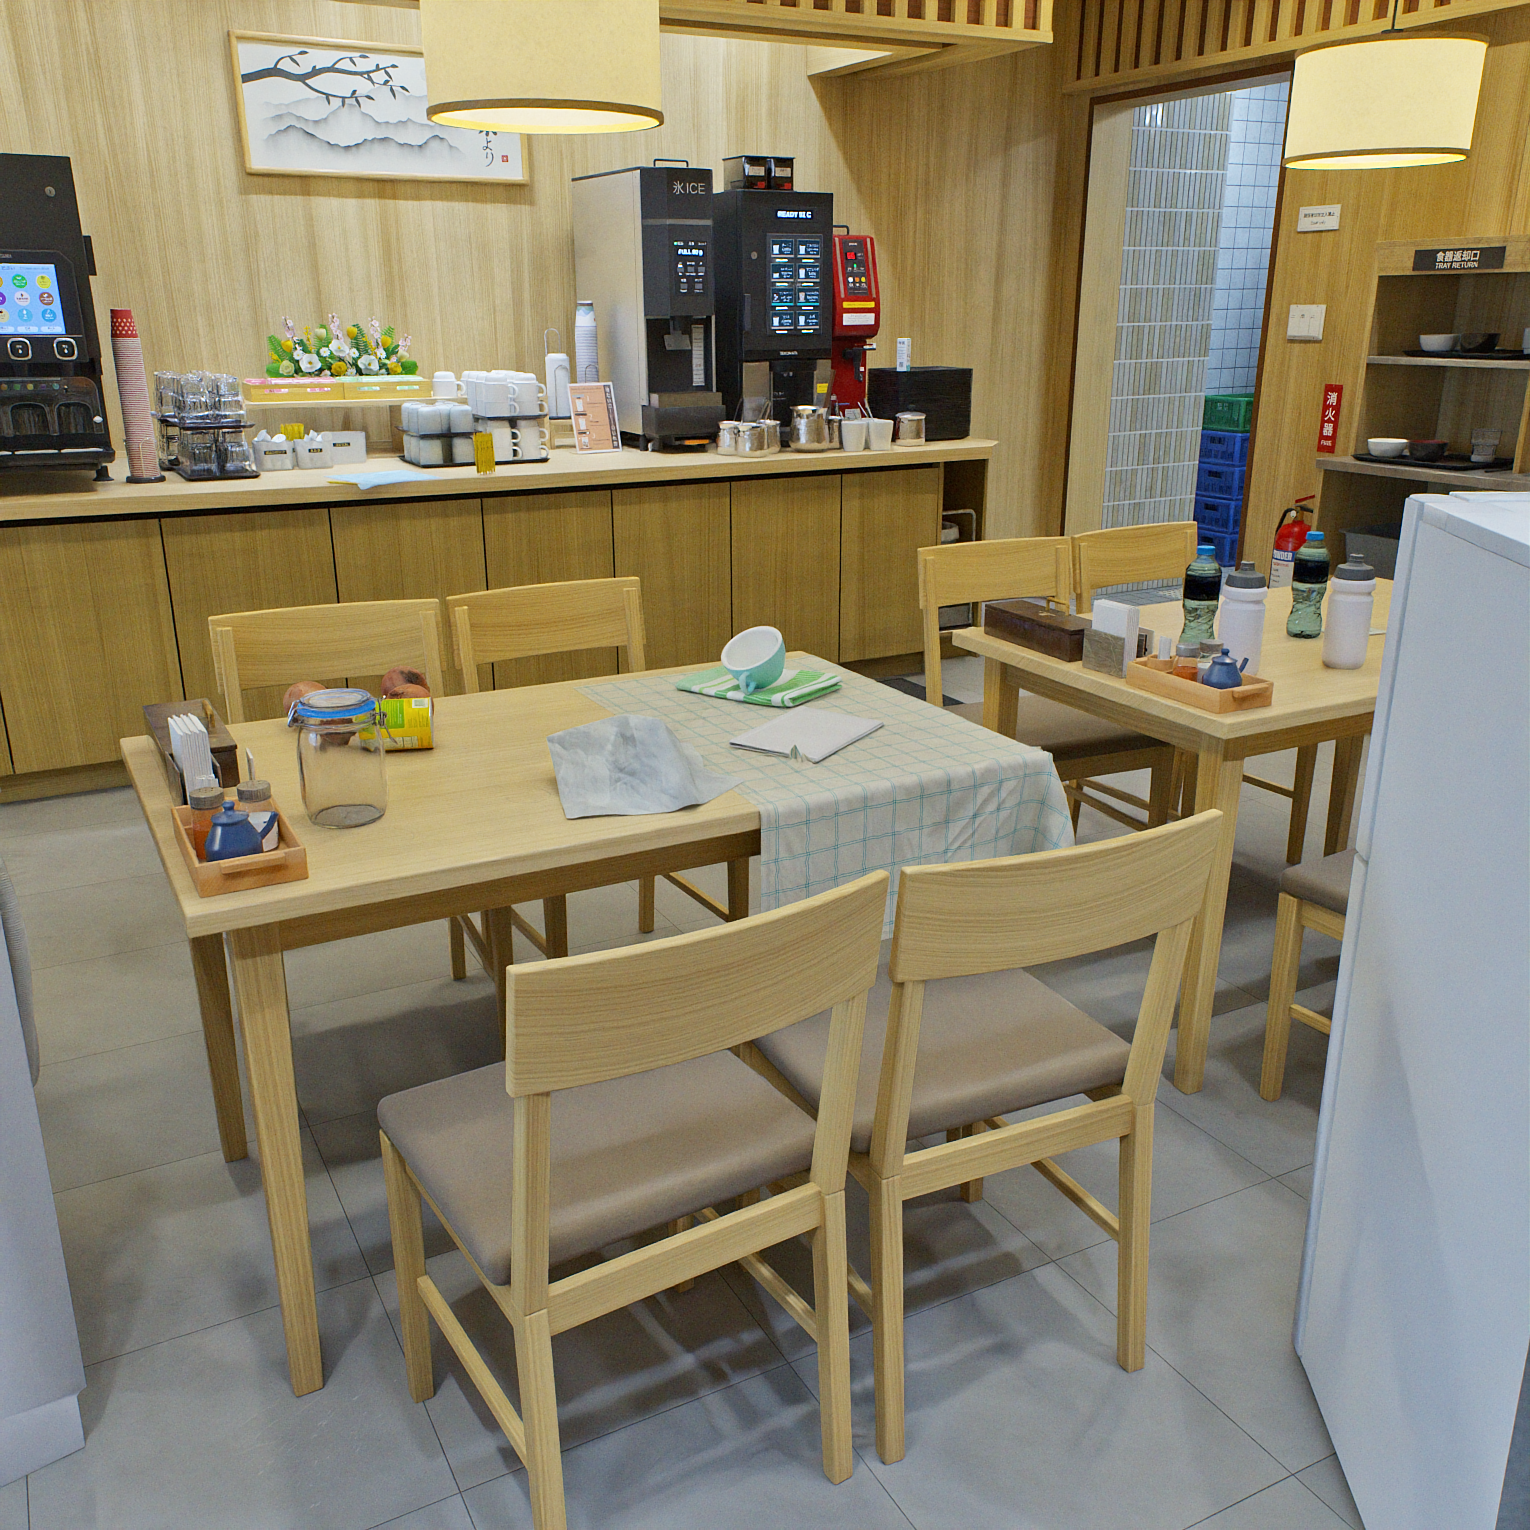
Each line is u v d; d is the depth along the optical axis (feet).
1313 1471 5.784
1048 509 21.941
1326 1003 9.527
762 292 16.286
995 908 5.004
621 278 16.180
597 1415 6.055
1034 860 4.965
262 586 13.634
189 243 15.489
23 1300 5.605
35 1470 5.813
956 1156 5.628
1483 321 15.213
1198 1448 5.889
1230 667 7.636
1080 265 20.459
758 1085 5.791
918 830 6.640
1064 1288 6.811
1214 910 8.062
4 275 12.068
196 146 15.273
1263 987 9.742
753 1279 6.871
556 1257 4.898
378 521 13.972
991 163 19.819
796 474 16.163
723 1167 5.257
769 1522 5.535
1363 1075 5.539
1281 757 14.540
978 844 6.832
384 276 16.501
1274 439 17.927
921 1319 6.606
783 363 16.513
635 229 15.650
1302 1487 5.708
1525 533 4.419
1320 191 16.817
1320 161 8.871
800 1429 5.977
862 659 17.408
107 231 15.109
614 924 10.722
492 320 17.211
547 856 5.784
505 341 17.353
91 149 14.847
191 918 5.178
